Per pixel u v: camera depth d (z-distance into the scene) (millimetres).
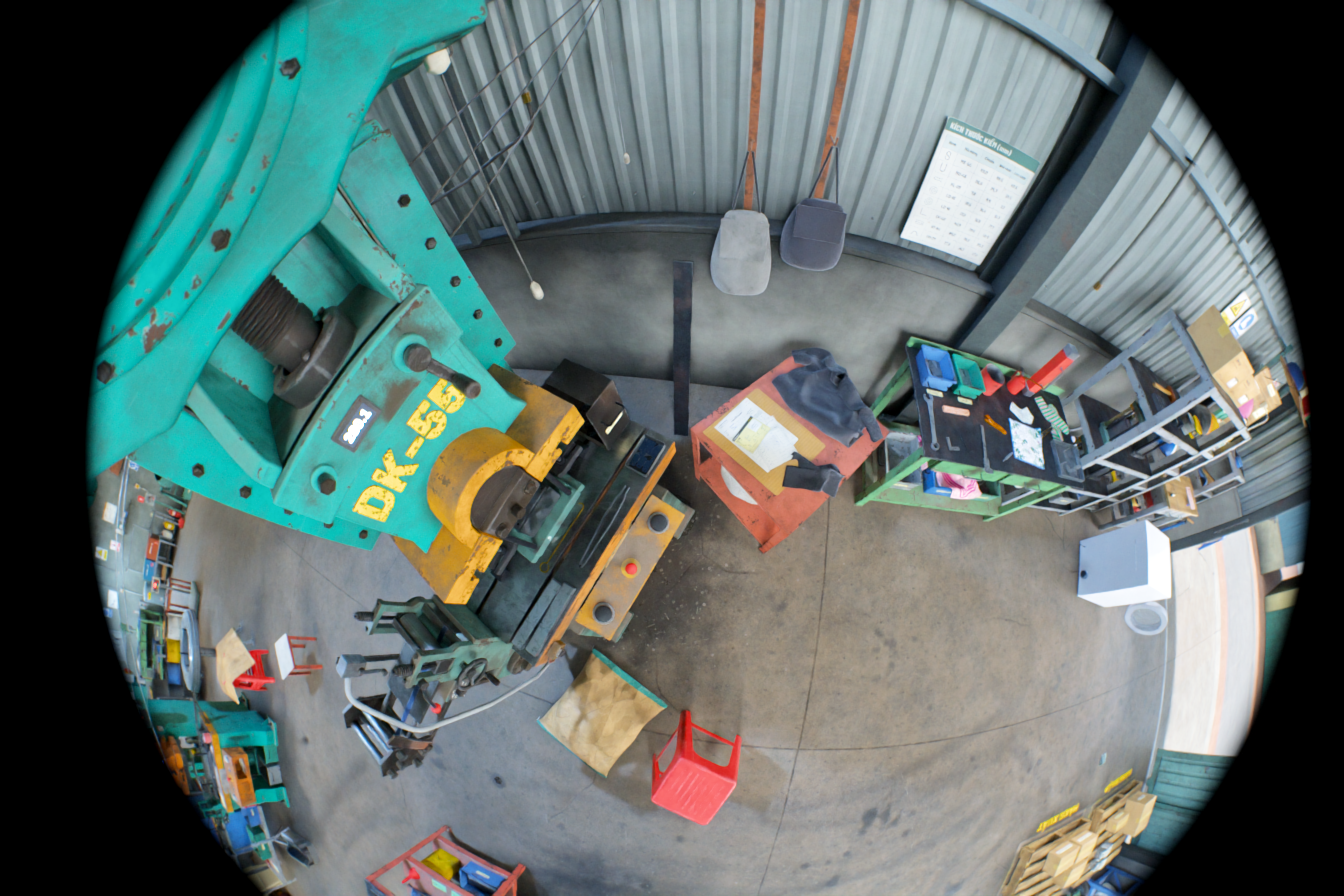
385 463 385
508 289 1580
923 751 1275
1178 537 1192
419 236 391
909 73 488
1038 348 1188
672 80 676
